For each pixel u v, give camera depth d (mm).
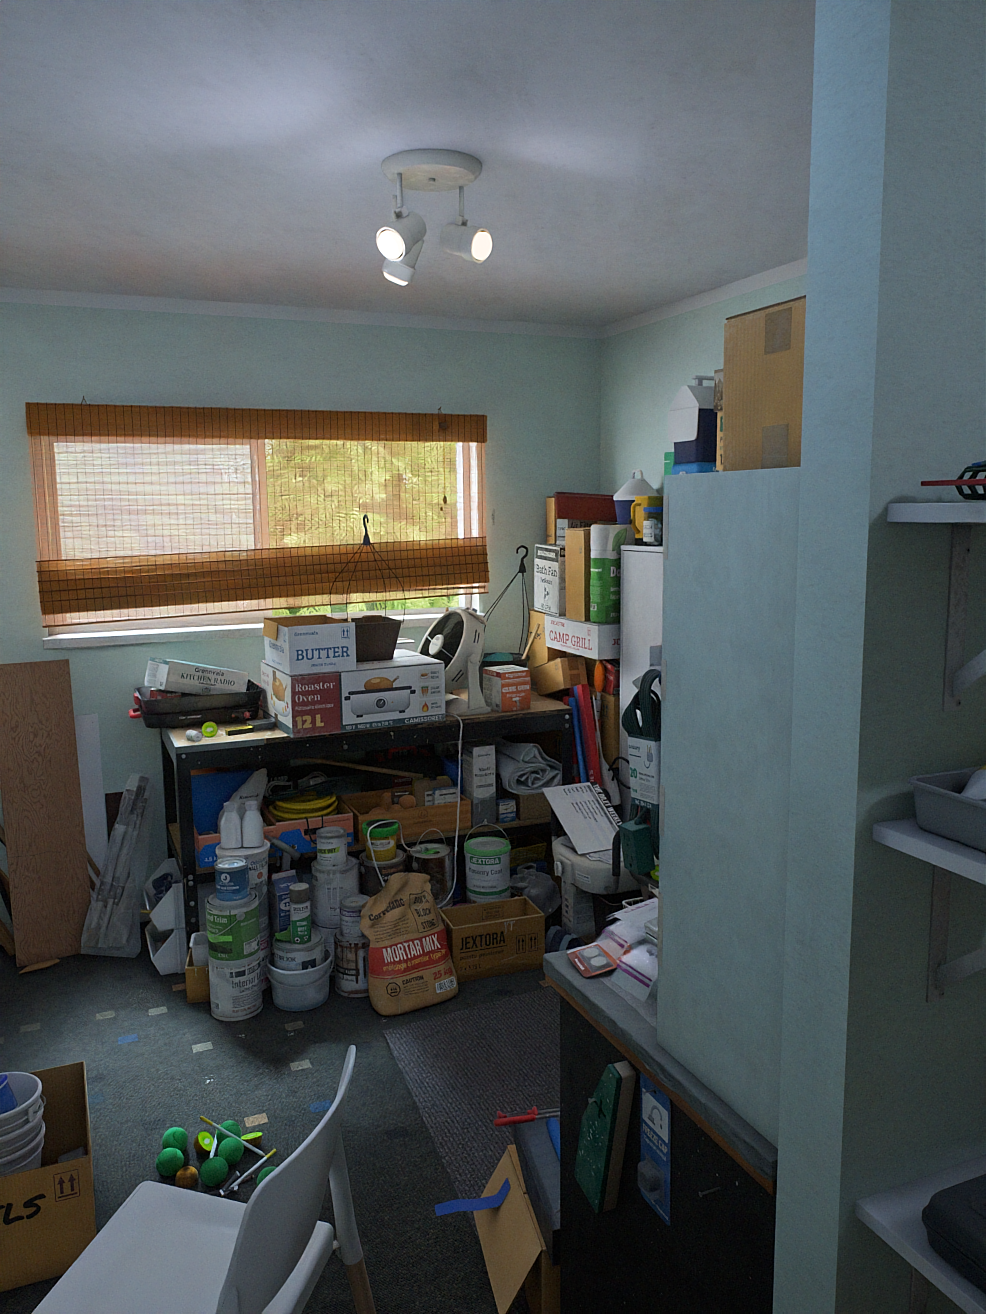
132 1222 1718
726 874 1257
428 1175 2503
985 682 1060
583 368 4530
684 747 1323
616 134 2189
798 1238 1143
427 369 4245
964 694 1050
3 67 1825
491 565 4478
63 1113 2552
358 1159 2568
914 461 982
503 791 4173
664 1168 1433
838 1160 1072
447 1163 2540
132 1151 2610
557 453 4534
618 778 3909
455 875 3740
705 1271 1357
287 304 3957
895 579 993
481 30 1705
